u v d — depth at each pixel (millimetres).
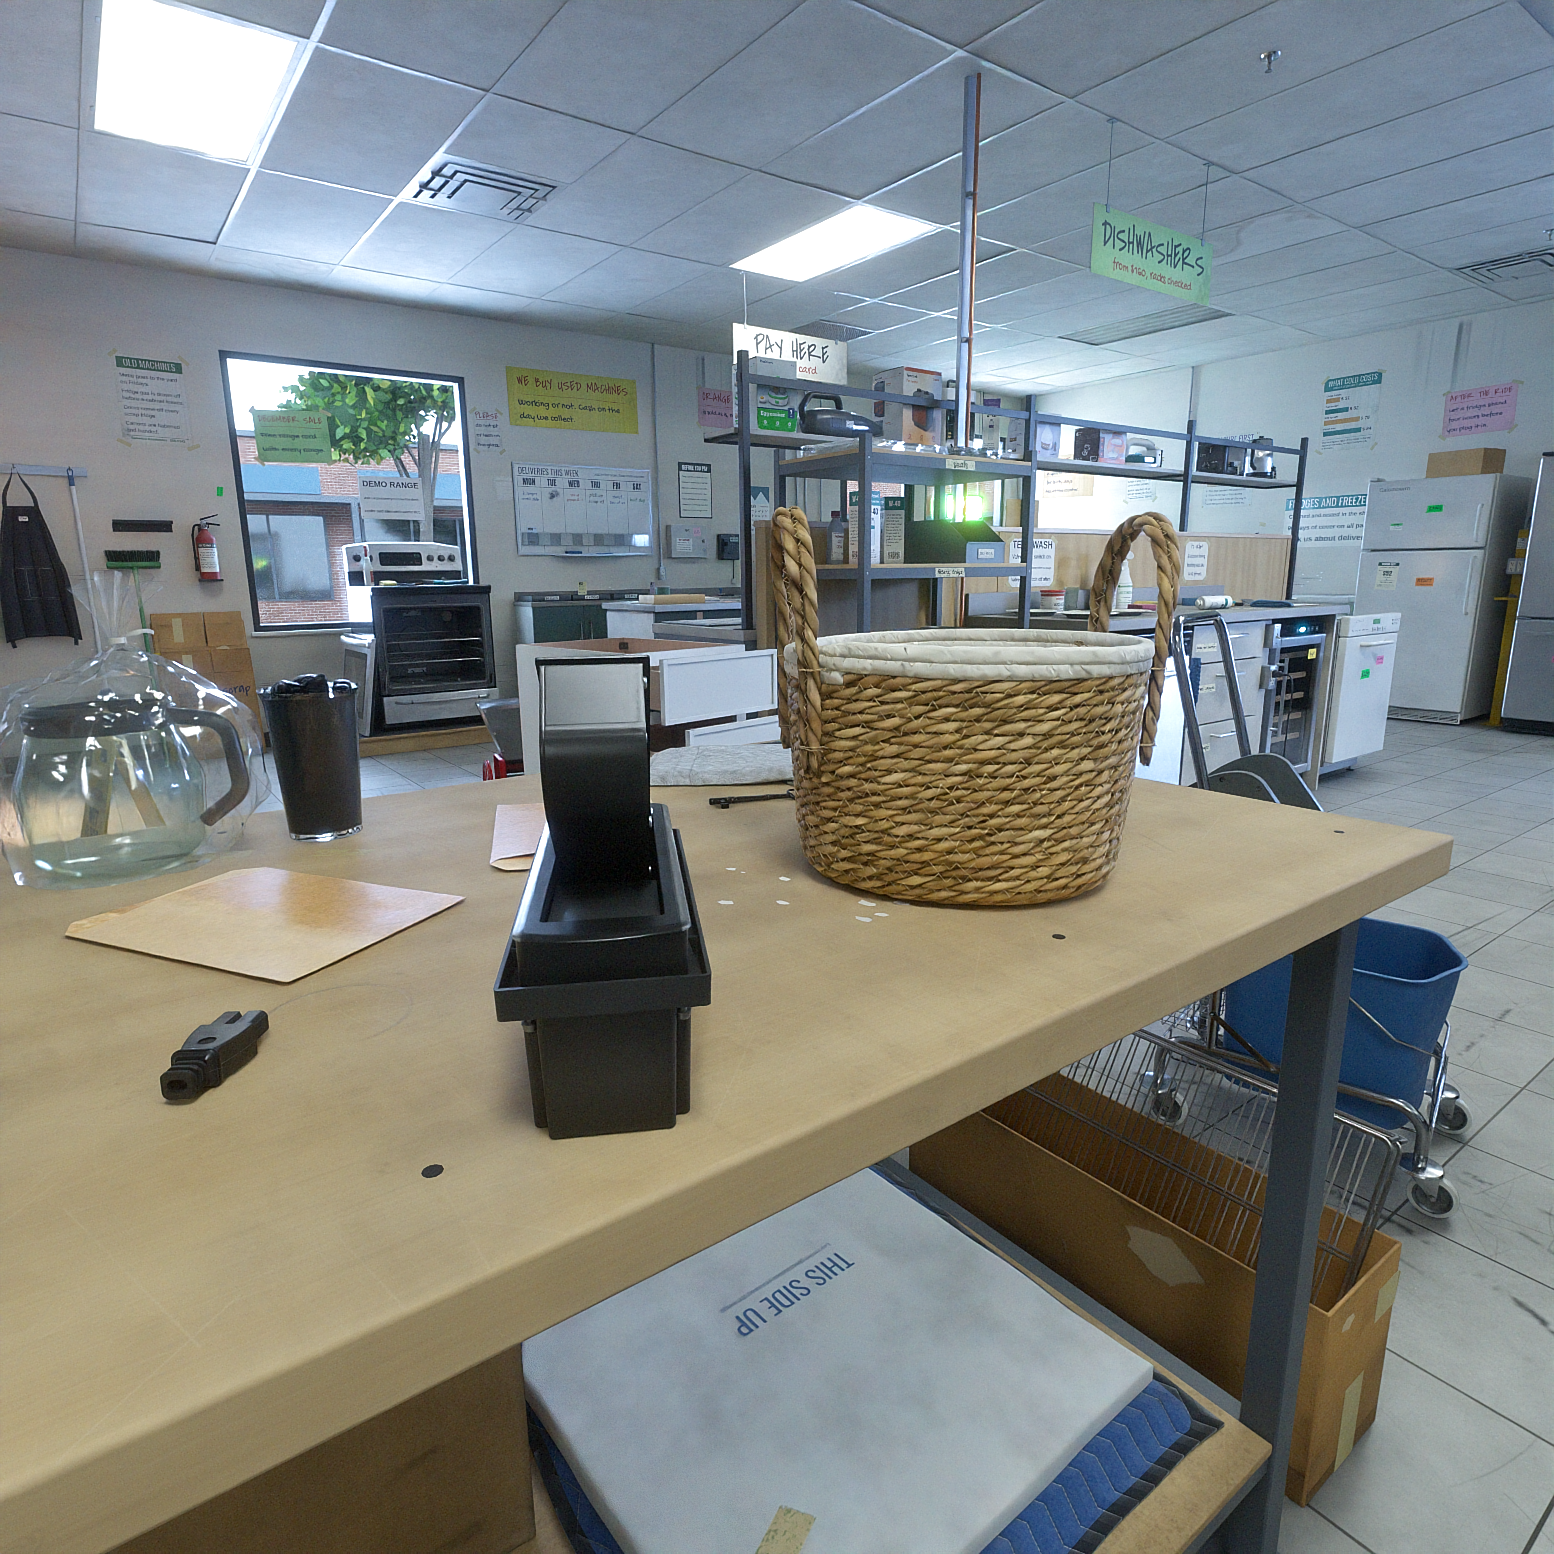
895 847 679
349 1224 358
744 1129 416
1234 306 6472
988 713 632
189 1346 302
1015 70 3380
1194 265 4232
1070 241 5149
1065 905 688
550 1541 894
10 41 3124
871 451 2806
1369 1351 1171
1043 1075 522
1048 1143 1514
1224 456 4986
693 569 7891
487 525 6811
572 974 391
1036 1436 962
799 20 3066
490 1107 436
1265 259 5488
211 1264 338
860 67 3344
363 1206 368
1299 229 5005
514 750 4173
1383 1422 1233
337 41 3143
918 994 547
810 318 6662
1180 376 8499
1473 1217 1617
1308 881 735
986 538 3344
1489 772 5053
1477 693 6587
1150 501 8894
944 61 3304
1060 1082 1579
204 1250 345
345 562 6194
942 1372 1040
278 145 3898
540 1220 359
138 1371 293
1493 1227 1592
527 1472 880
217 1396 286
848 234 5027
